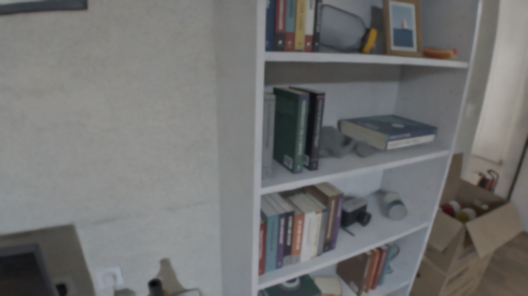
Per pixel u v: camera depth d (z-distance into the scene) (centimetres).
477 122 156.0
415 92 105.2
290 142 72.9
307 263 84.7
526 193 200.4
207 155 91.0
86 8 63.2
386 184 124.4
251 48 55.9
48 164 72.1
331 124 104.0
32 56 62.7
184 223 95.6
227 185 84.4
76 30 65.2
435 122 99.0
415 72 103.9
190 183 91.7
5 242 72.6
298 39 61.1
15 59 61.2
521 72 306.1
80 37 66.1
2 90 61.9
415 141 90.4
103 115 74.4
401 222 105.5
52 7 59.7
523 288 146.3
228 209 86.6
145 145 81.8
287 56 57.5
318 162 81.6
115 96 74.1
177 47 76.7
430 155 90.7
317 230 83.5
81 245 82.9
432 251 127.2
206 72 82.3
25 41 60.9
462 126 149.5
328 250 89.8
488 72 145.6
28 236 75.1
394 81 110.5
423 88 101.7
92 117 73.3
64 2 60.5
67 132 71.8
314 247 85.5
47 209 75.4
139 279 95.4
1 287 53.7
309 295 96.8
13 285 54.9
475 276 141.0
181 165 88.4
